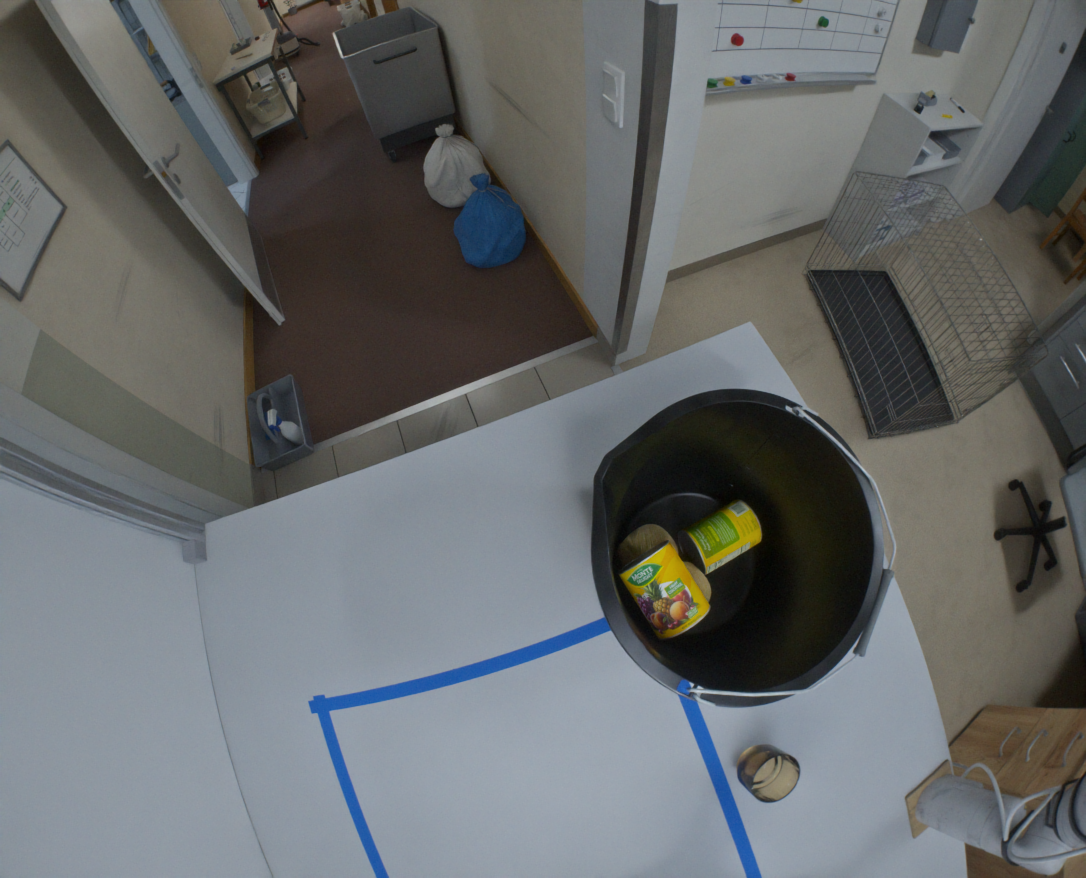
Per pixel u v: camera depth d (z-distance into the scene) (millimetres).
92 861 182
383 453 1735
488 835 441
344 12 5147
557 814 447
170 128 1491
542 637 585
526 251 2119
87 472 881
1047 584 817
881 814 304
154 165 1223
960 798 210
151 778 358
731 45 915
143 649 491
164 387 1303
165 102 1534
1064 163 1205
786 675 307
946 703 815
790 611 419
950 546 1102
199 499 1274
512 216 1952
